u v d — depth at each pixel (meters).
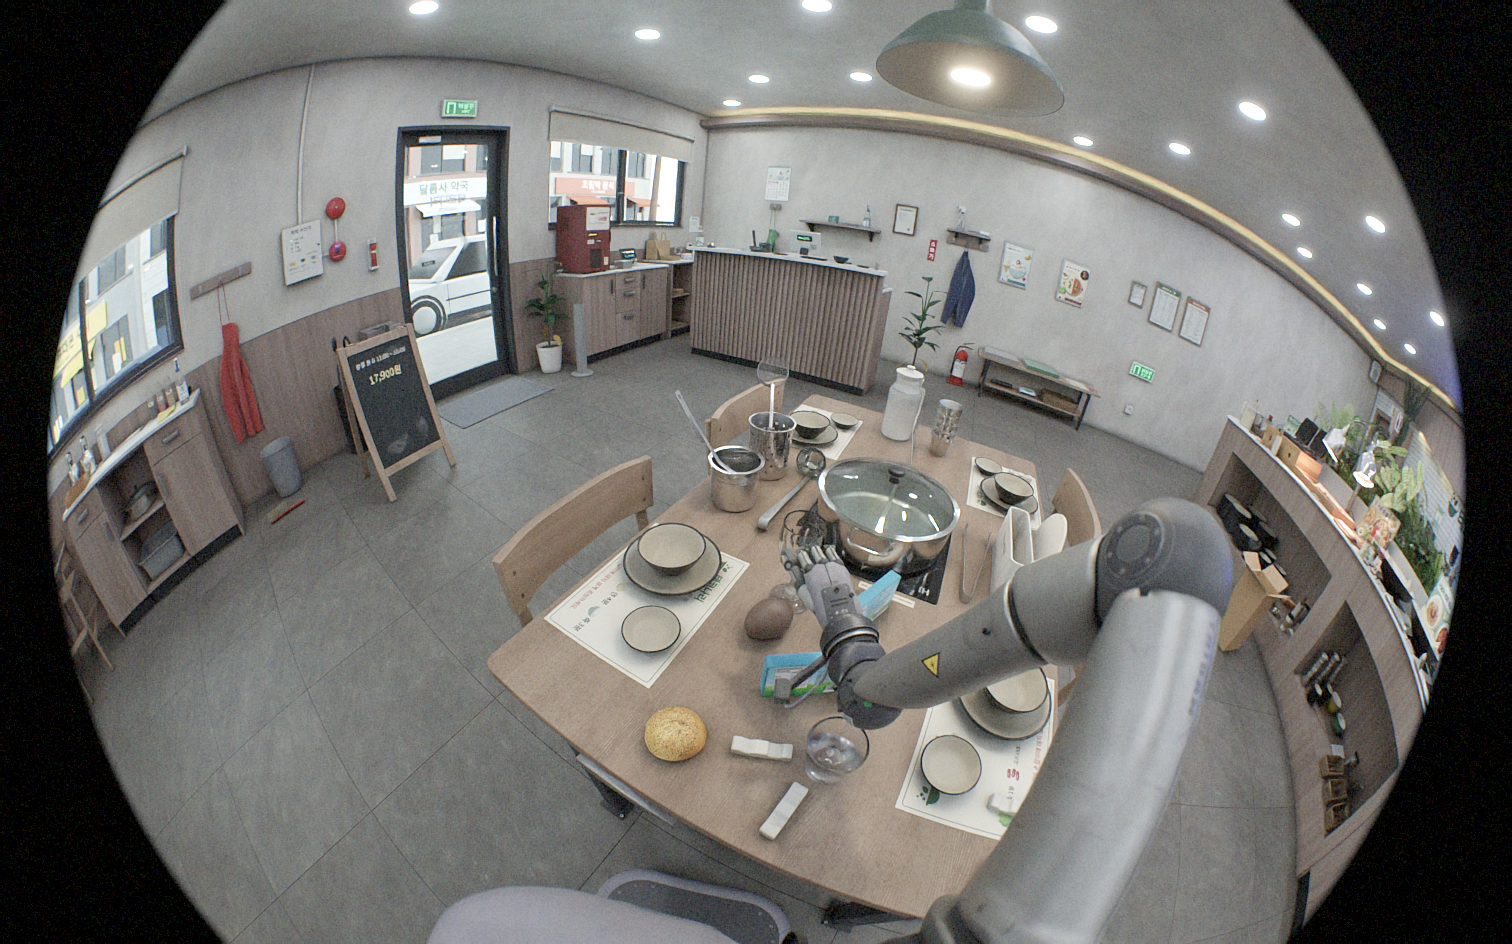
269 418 1.573
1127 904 0.494
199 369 0.969
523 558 0.665
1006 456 1.251
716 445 1.149
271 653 0.891
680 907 0.556
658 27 1.841
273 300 1.370
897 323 4.553
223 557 1.117
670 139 3.939
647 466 0.914
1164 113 1.200
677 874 0.770
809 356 3.688
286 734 0.681
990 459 1.163
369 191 1.688
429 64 1.496
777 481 1.004
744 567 0.753
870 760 0.462
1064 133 2.374
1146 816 0.091
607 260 3.487
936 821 0.384
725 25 1.844
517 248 3.015
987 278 3.858
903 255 4.177
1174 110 1.093
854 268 3.083
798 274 3.399
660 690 0.531
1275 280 1.932
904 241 4.101
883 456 1.161
